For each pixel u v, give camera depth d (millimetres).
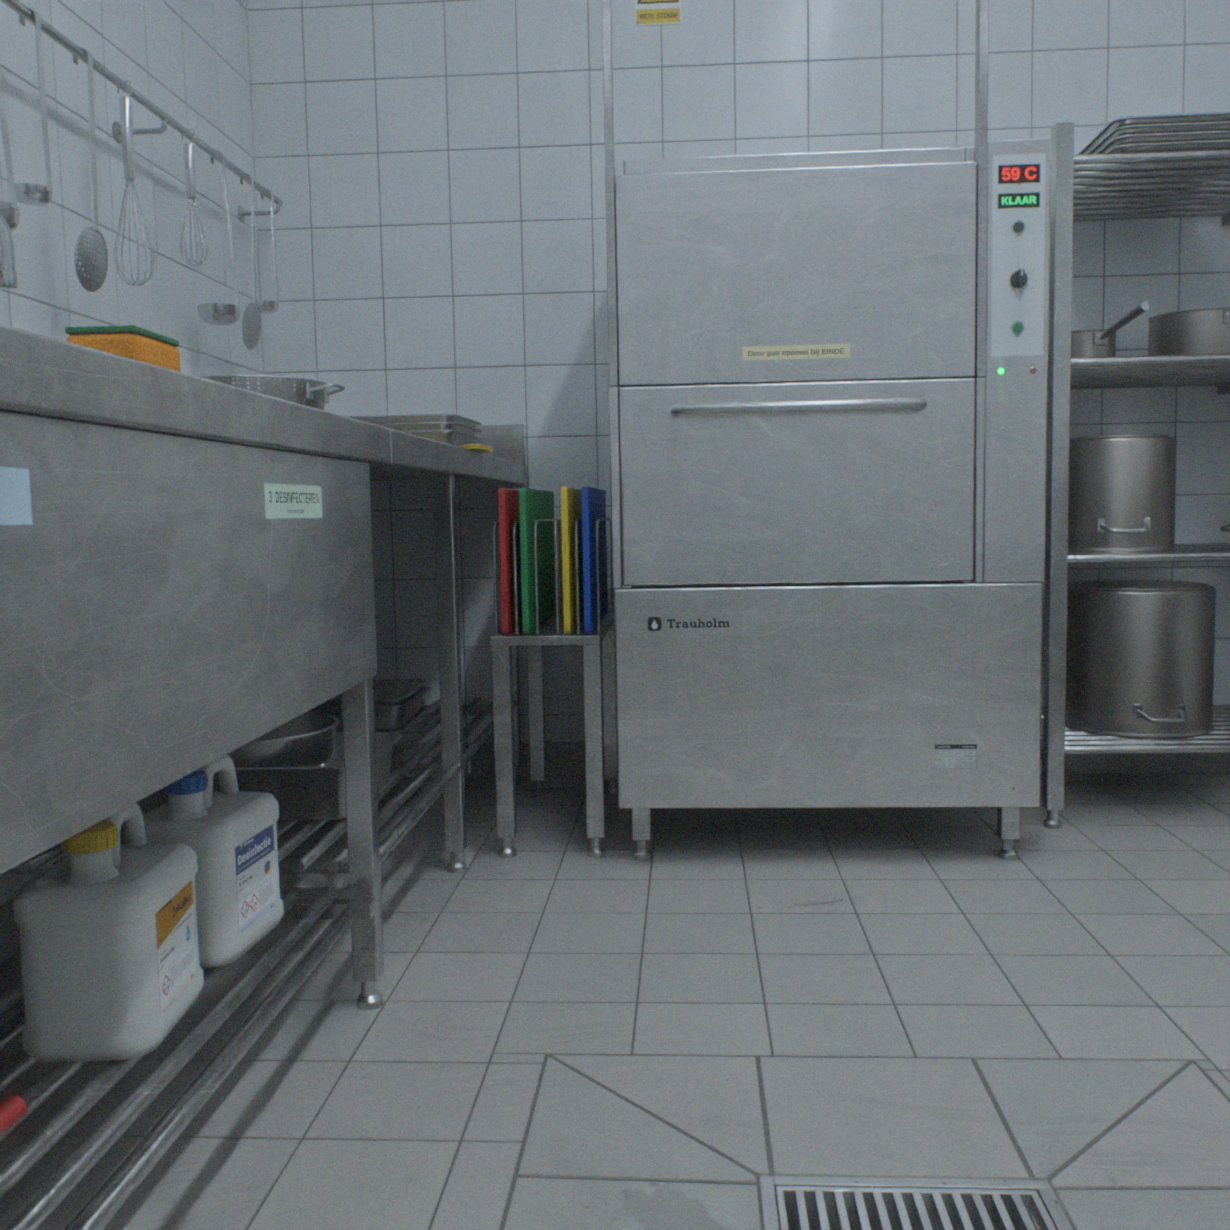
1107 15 3058
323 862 2551
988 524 2363
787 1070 1570
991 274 2318
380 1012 1782
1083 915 2135
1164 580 3006
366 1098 1515
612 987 1853
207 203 2910
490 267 3213
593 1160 1363
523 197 3191
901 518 2372
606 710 3063
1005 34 3078
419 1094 1523
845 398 2357
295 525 1383
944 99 3102
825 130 3127
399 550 3300
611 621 2864
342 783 1977
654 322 2368
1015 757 2402
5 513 795
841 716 2416
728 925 2118
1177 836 2624
